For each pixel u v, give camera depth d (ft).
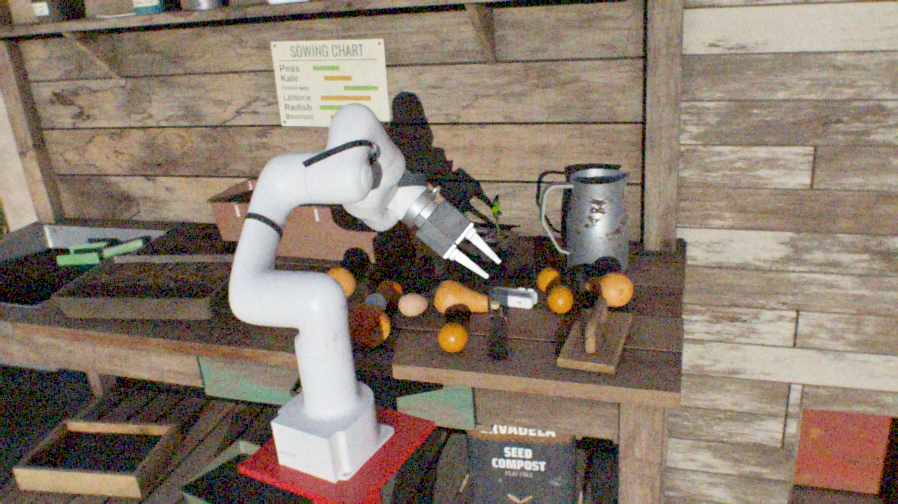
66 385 8.520
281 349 4.400
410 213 4.294
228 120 6.260
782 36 4.833
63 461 6.762
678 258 5.180
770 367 5.721
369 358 4.218
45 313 5.160
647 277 4.926
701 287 5.659
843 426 6.159
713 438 6.111
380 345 4.351
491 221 5.837
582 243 4.939
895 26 4.599
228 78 6.106
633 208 5.433
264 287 3.320
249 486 6.228
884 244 5.112
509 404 4.139
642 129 5.198
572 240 5.006
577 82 5.220
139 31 6.209
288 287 3.290
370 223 4.255
